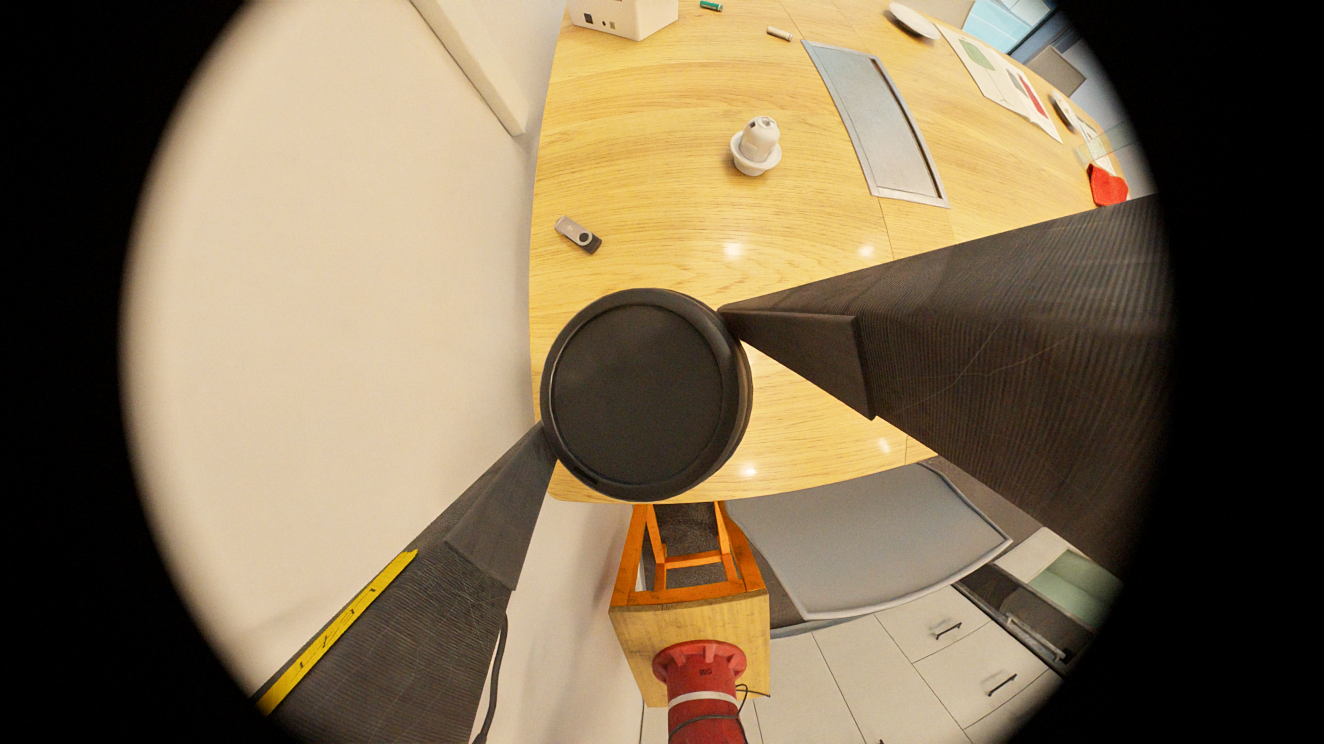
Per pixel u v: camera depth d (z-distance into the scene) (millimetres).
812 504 305
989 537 138
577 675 240
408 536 107
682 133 227
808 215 214
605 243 228
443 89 131
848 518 262
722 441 51
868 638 615
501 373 240
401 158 113
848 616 136
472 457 182
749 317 51
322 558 56
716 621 314
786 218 216
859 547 212
